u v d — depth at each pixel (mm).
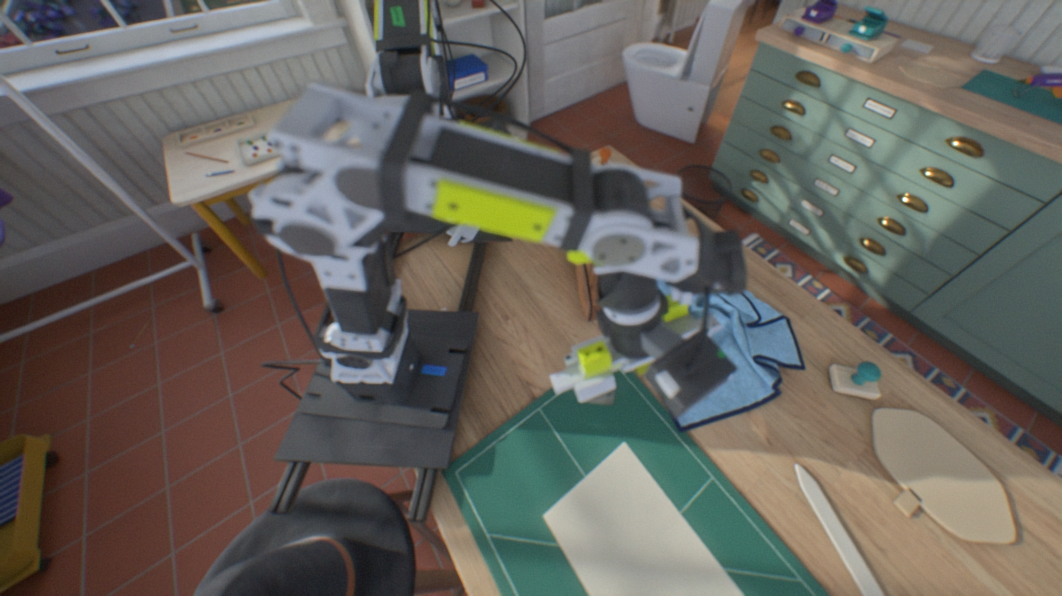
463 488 528
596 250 309
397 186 260
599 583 467
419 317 670
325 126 281
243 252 1679
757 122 1804
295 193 284
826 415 602
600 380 433
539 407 599
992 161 1232
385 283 443
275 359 1553
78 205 1663
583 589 463
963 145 1253
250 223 2028
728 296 703
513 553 484
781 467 554
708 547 491
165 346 1580
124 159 1665
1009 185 1225
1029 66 1410
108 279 1786
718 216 2125
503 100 2563
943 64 1408
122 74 1488
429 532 1027
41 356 1544
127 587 1108
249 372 1517
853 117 1486
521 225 297
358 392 541
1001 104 1230
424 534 1026
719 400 612
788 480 544
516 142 323
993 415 1457
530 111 2613
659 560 482
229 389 1475
